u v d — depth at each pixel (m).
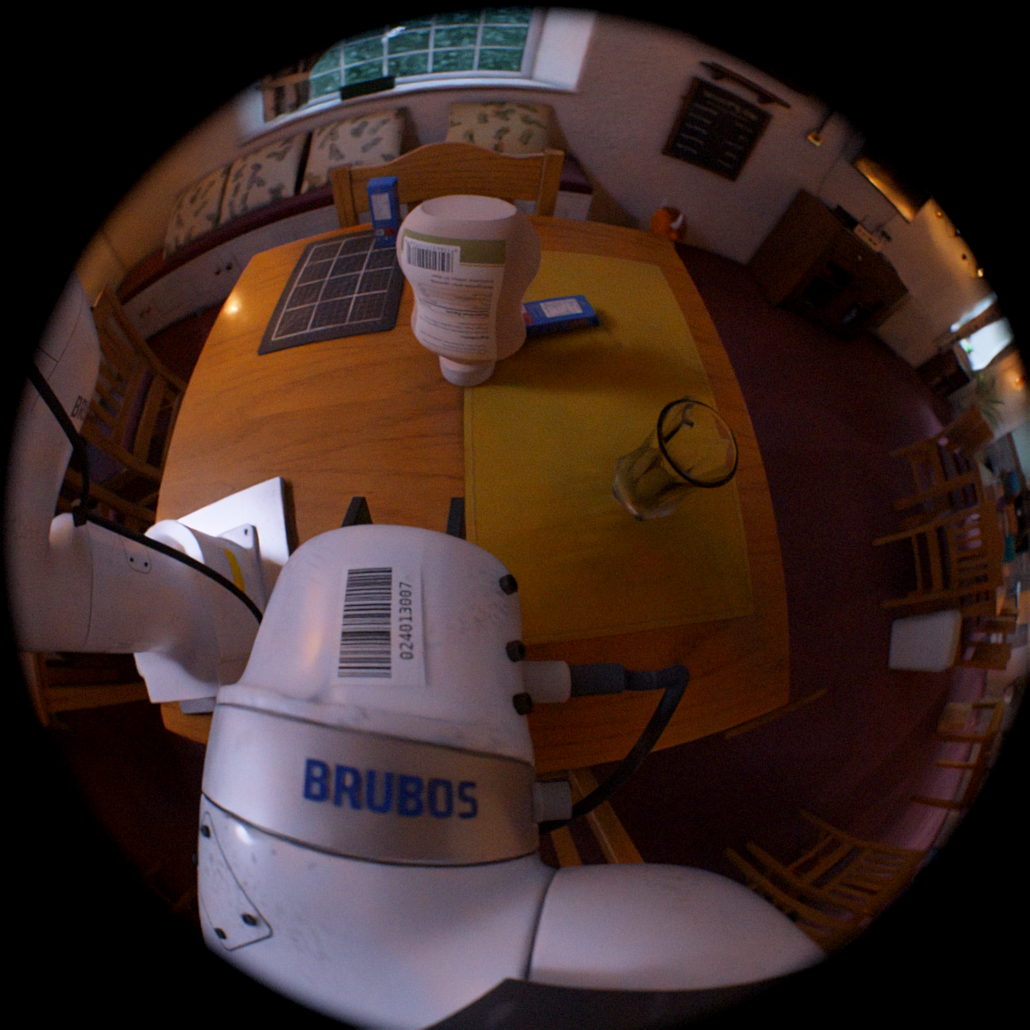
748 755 0.986
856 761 1.012
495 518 0.302
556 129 0.872
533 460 0.317
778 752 0.997
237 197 0.655
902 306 1.262
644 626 0.297
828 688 1.076
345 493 0.292
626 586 0.303
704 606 0.307
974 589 0.584
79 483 0.314
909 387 1.819
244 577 0.233
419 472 0.303
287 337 0.316
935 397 2.049
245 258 0.928
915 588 1.284
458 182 0.368
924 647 0.902
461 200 0.162
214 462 0.280
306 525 0.281
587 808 0.090
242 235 0.794
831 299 1.306
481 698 0.067
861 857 0.425
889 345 1.881
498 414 0.323
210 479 0.276
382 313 0.334
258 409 0.297
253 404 0.298
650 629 0.298
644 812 0.912
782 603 0.319
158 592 0.142
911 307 1.207
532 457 0.317
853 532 1.255
